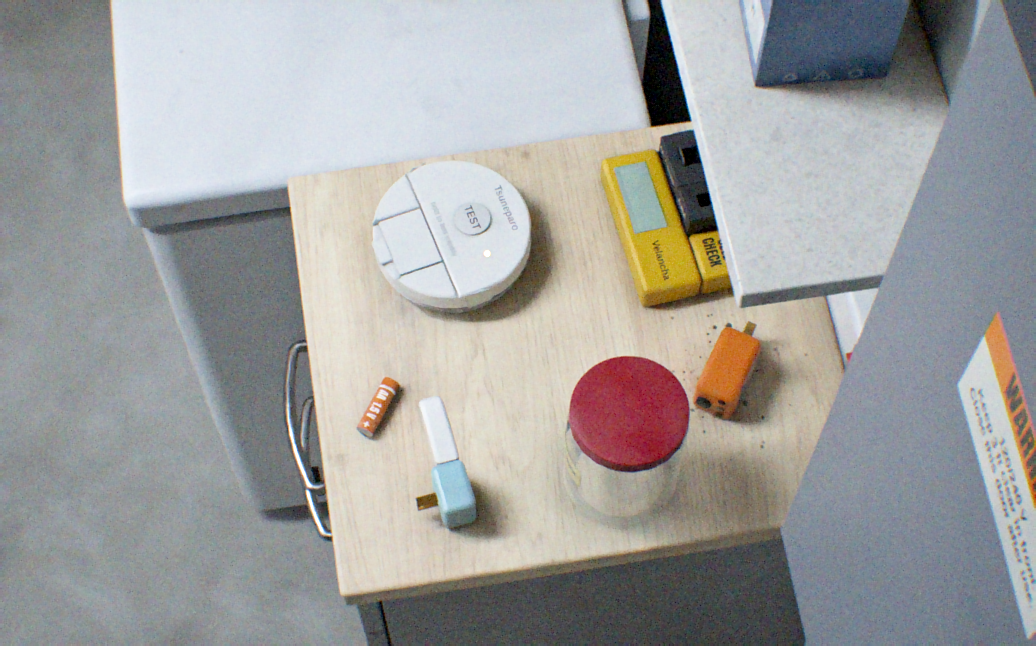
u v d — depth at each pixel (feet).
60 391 8.010
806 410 4.783
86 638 7.506
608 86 5.425
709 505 4.664
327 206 5.049
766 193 3.562
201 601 7.585
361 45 5.487
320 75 5.438
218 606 7.576
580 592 4.906
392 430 4.752
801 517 3.810
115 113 8.661
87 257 8.311
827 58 3.599
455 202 4.902
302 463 4.981
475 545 4.613
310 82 5.427
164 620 7.546
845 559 3.466
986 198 2.378
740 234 3.521
